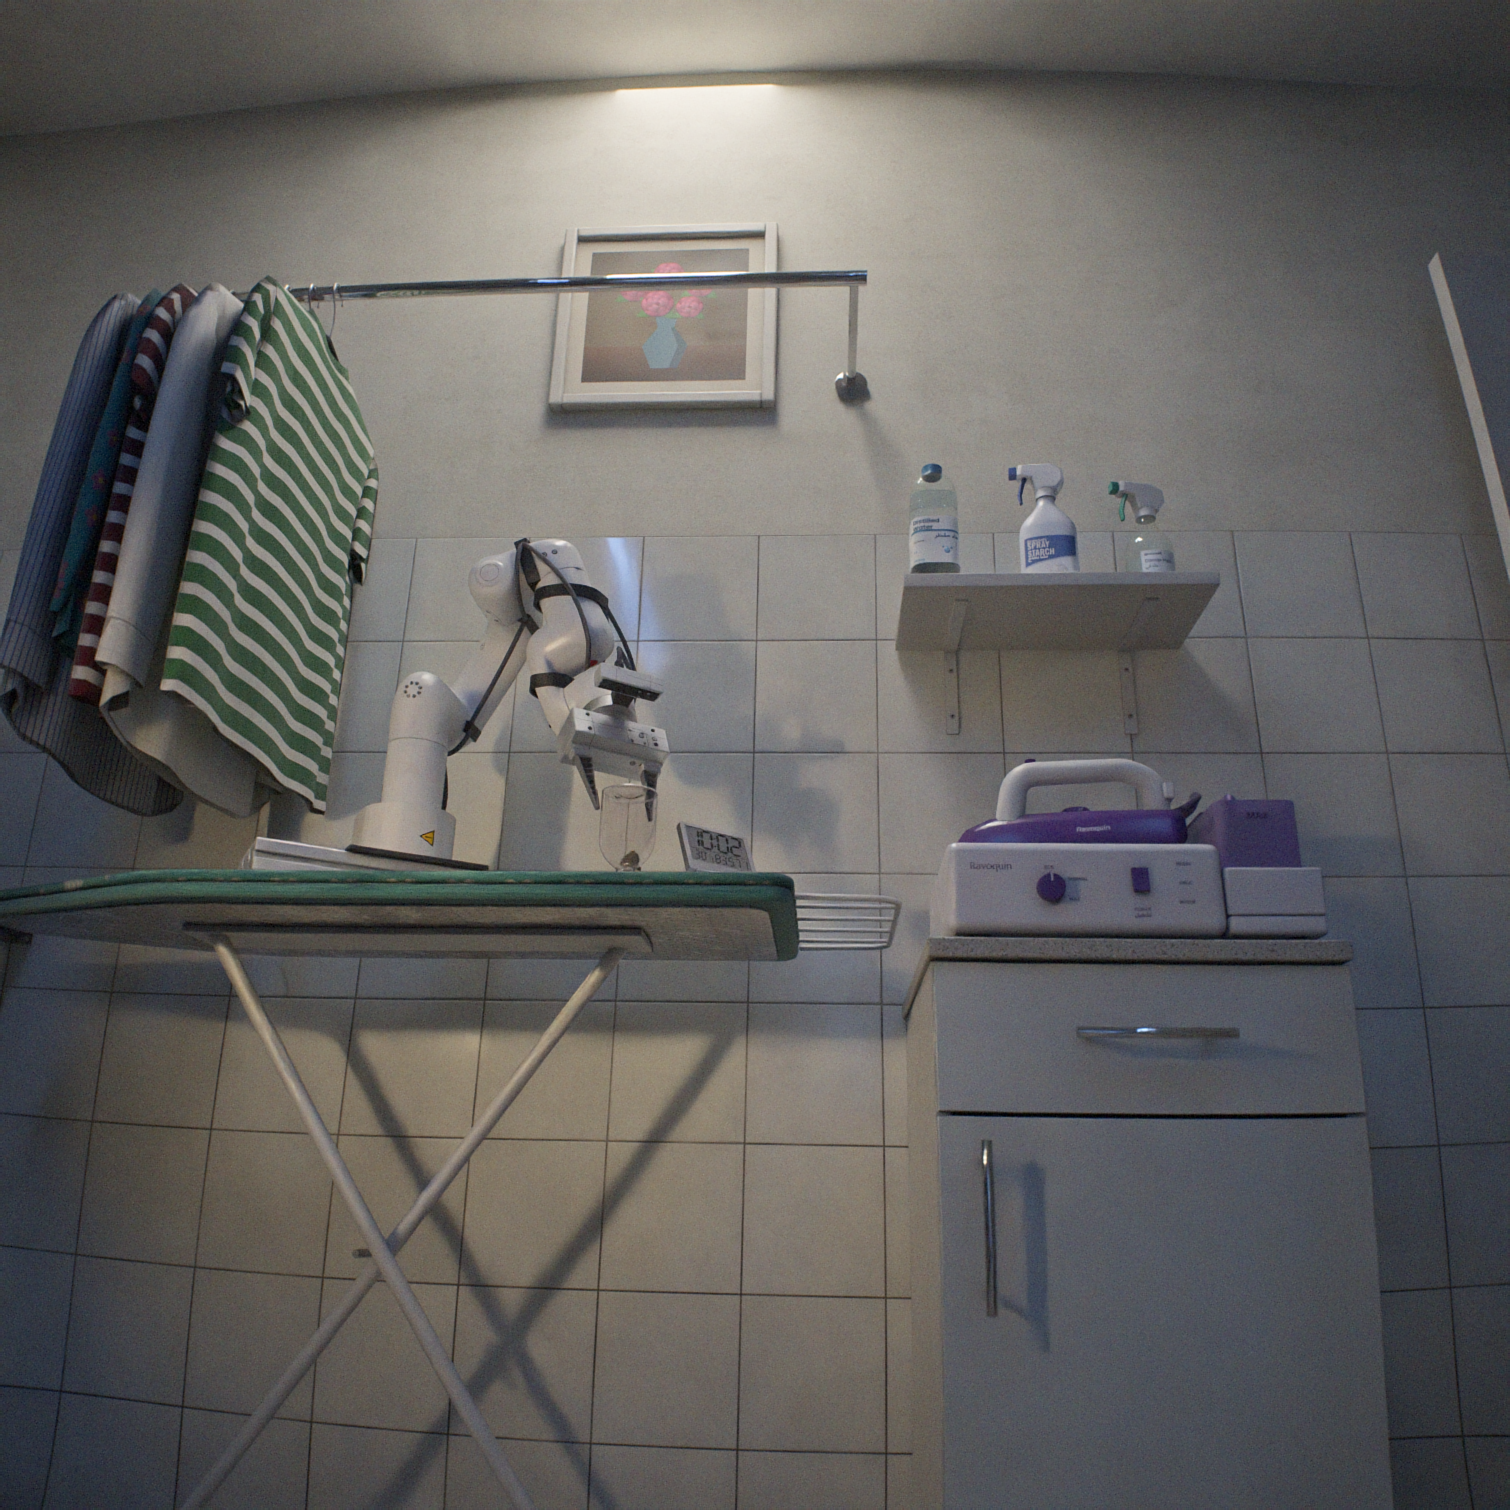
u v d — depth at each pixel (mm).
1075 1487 1155
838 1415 1610
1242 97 2372
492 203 2363
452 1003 1828
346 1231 1724
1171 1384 1183
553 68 2443
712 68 2443
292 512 1773
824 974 1813
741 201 2329
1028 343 2180
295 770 1805
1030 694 1949
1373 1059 1727
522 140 2419
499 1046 1802
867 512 2079
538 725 1976
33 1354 1677
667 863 1885
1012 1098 1287
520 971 1839
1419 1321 1600
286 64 2409
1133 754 1905
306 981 1852
